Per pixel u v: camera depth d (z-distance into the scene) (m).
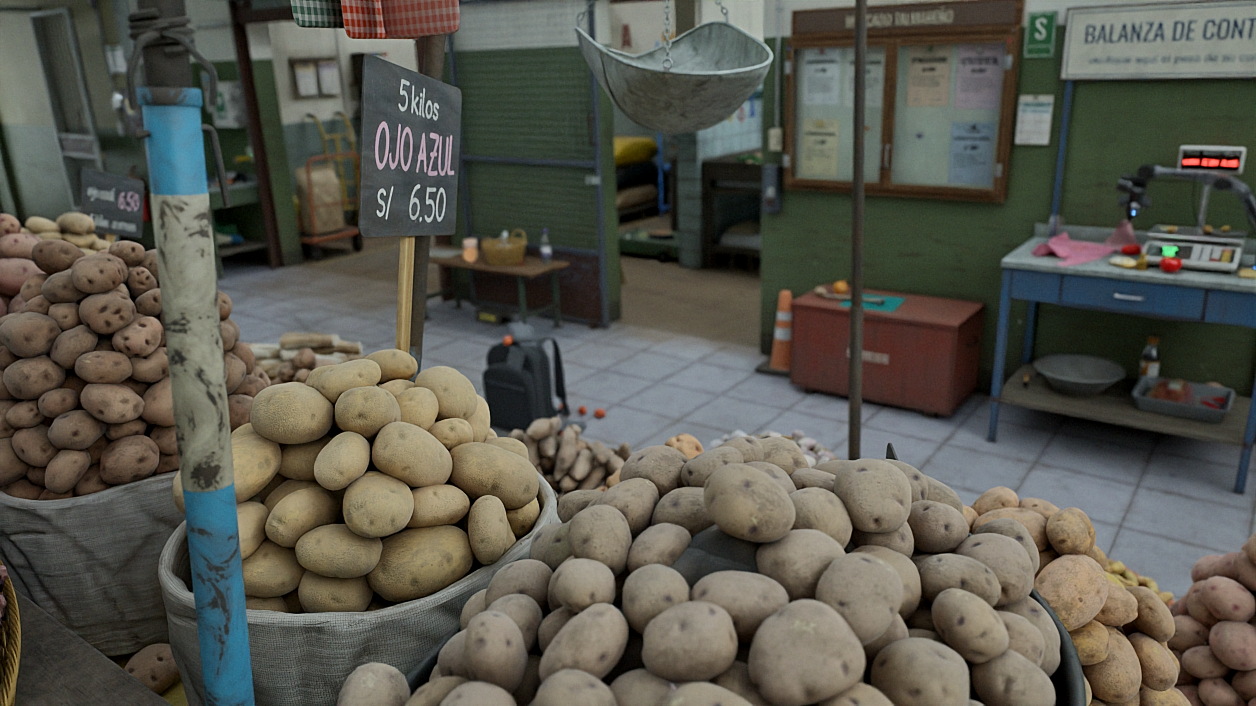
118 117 8.541
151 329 1.341
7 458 1.297
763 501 0.724
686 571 0.735
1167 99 3.907
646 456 0.896
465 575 1.138
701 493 0.825
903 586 0.756
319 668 0.977
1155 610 1.309
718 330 5.986
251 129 7.825
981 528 0.928
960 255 4.618
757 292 6.862
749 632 0.676
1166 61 3.833
